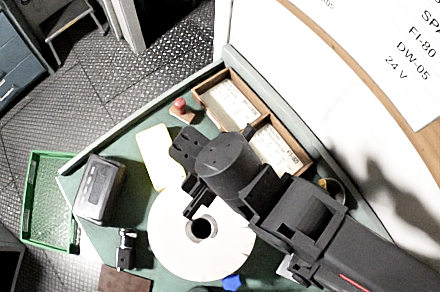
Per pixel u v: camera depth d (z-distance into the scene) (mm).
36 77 1594
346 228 227
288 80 533
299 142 600
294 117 573
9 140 1543
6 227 1345
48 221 1393
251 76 602
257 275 532
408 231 432
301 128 565
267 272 535
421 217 378
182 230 482
